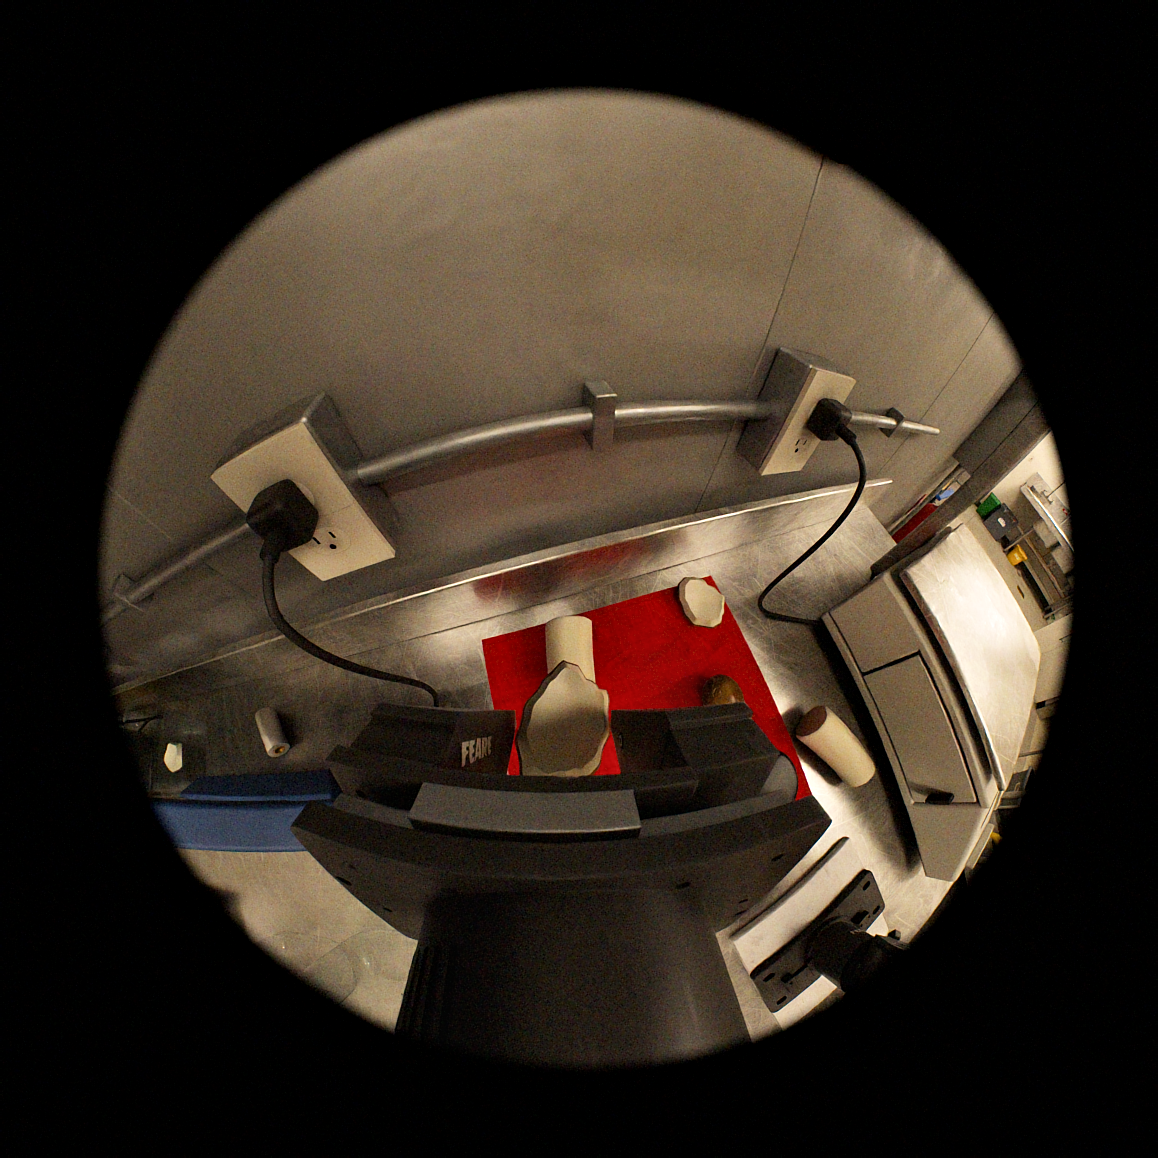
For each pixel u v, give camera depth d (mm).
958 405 289
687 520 311
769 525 381
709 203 81
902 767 205
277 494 98
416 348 120
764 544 415
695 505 343
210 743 206
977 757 119
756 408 203
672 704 294
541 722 144
